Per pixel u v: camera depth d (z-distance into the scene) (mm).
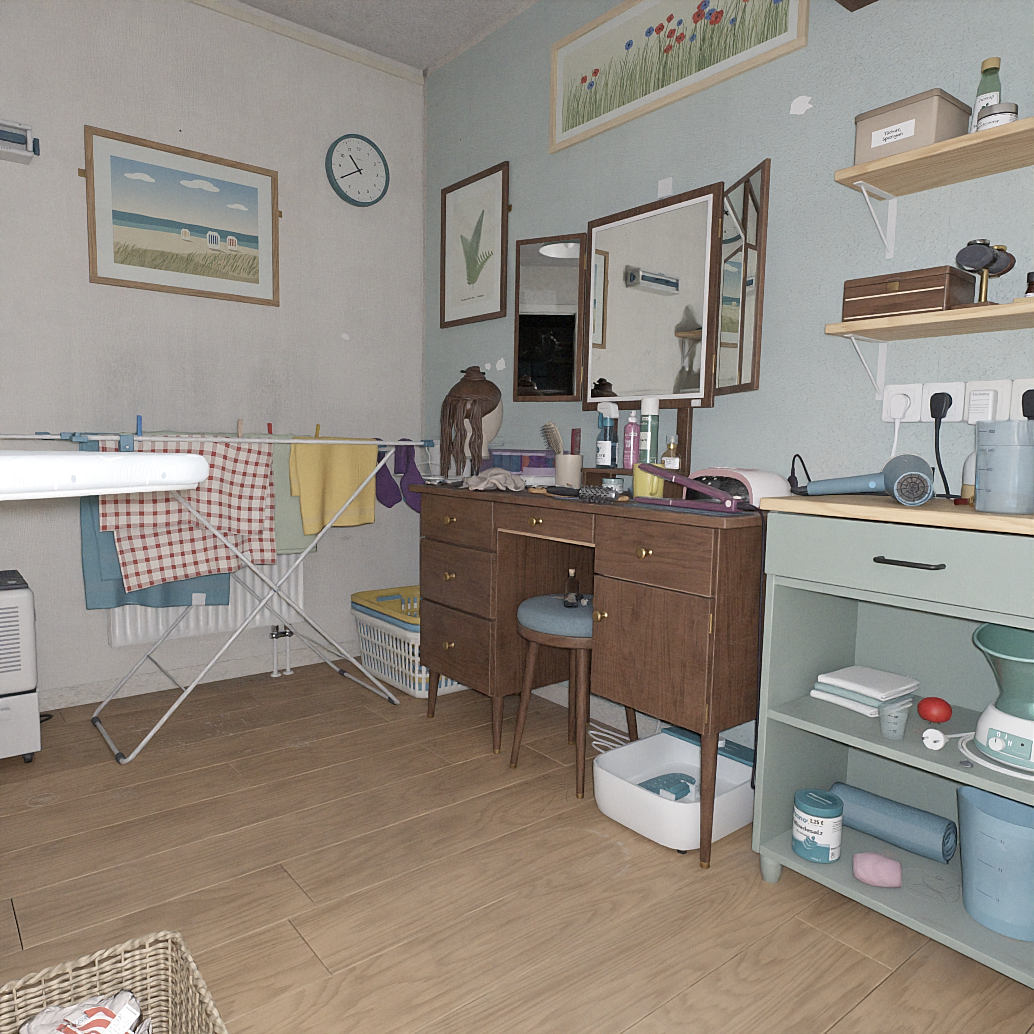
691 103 2078
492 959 1327
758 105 1920
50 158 2339
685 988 1266
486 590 2144
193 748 2196
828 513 1399
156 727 2088
